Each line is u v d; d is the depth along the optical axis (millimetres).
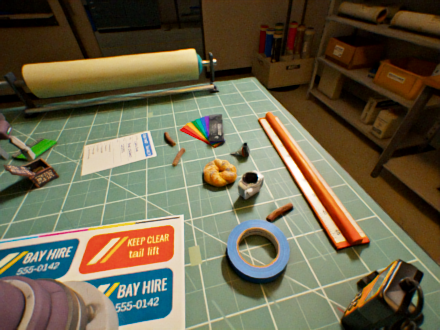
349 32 2490
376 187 1709
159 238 458
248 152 625
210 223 481
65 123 816
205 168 585
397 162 1678
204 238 455
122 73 818
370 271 397
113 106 906
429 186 1495
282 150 643
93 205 527
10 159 668
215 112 841
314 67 2550
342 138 2192
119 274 405
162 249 439
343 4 2101
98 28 6037
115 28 6171
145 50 4767
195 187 560
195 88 925
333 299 366
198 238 455
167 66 842
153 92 995
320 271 399
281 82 2891
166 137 709
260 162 623
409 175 1575
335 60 2279
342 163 1922
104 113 864
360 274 393
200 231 467
